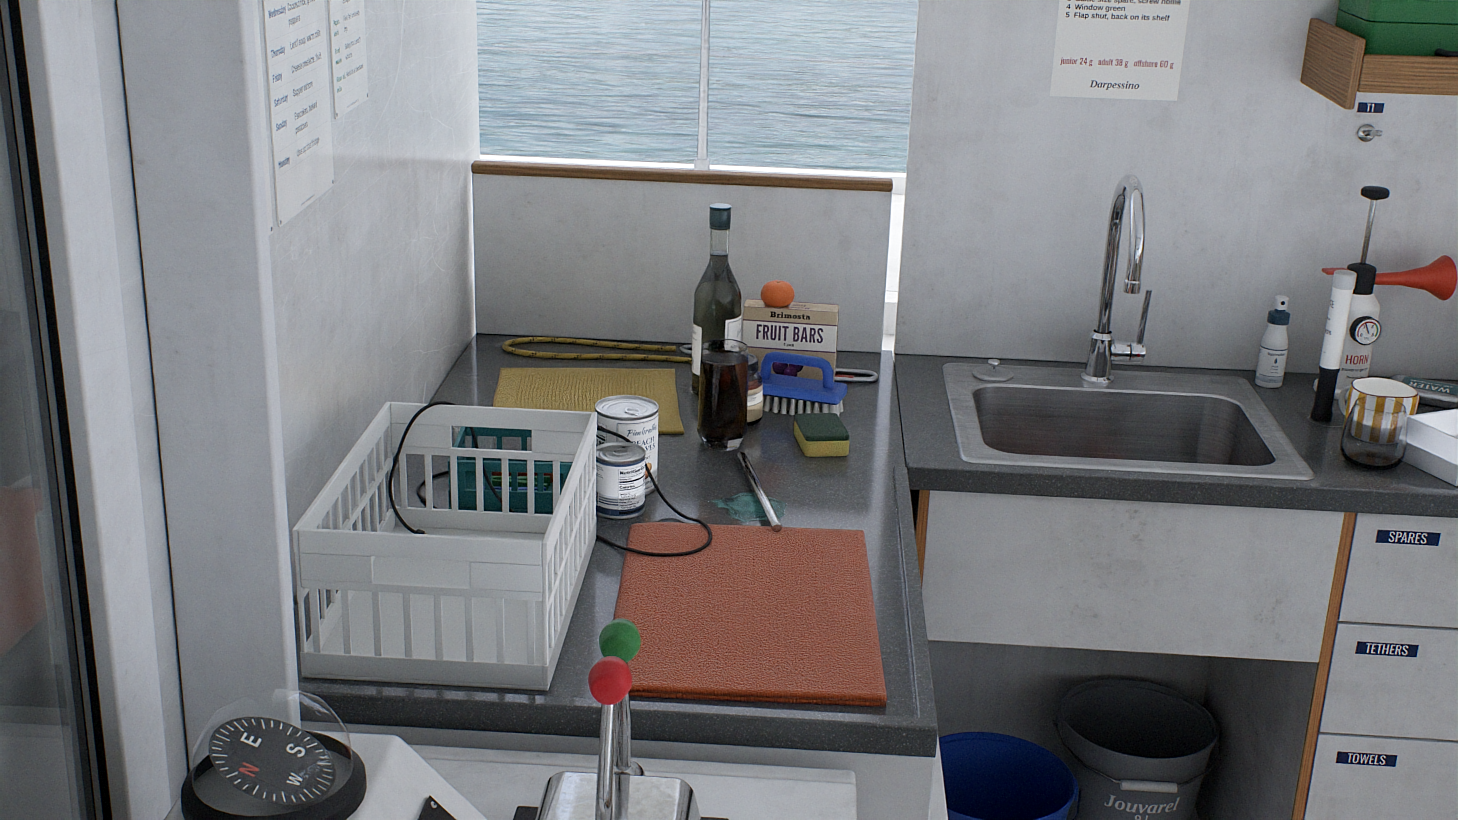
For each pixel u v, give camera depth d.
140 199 1.395
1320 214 2.691
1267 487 2.282
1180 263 2.731
